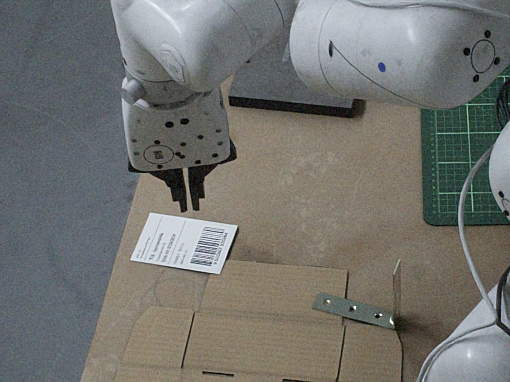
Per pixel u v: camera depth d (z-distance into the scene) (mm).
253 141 1853
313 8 1115
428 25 1028
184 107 1350
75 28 3371
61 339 2789
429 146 1819
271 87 1887
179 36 1210
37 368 2750
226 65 1224
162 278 1719
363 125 1855
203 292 1701
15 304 2855
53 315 2829
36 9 3425
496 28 1040
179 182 1467
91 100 3211
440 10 1033
